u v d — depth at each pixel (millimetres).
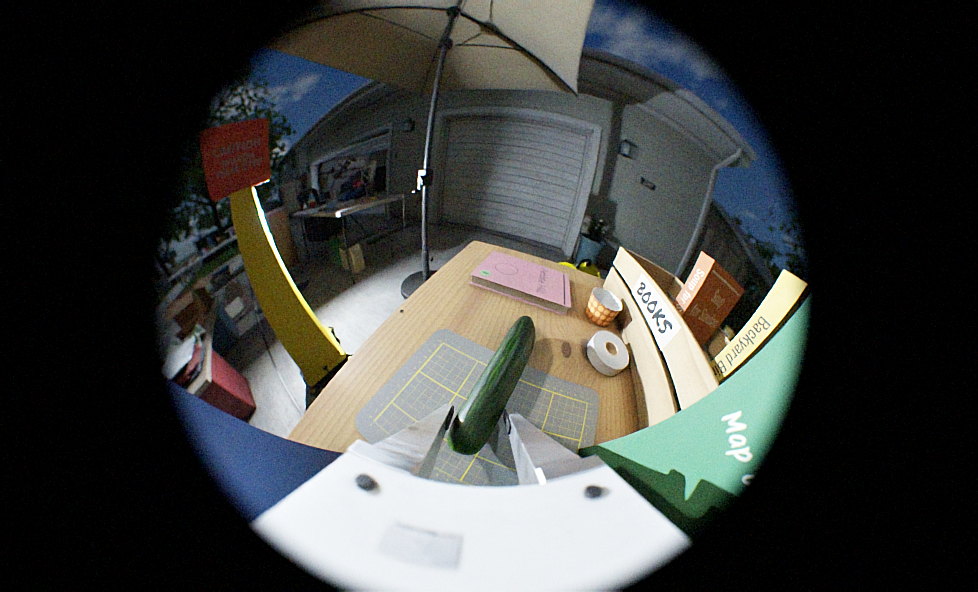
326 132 2295
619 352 197
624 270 295
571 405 153
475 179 2637
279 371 527
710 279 91
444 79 862
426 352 199
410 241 2323
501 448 116
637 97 648
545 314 284
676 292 264
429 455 57
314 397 539
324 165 3881
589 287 381
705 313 111
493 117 1847
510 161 2282
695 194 982
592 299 273
